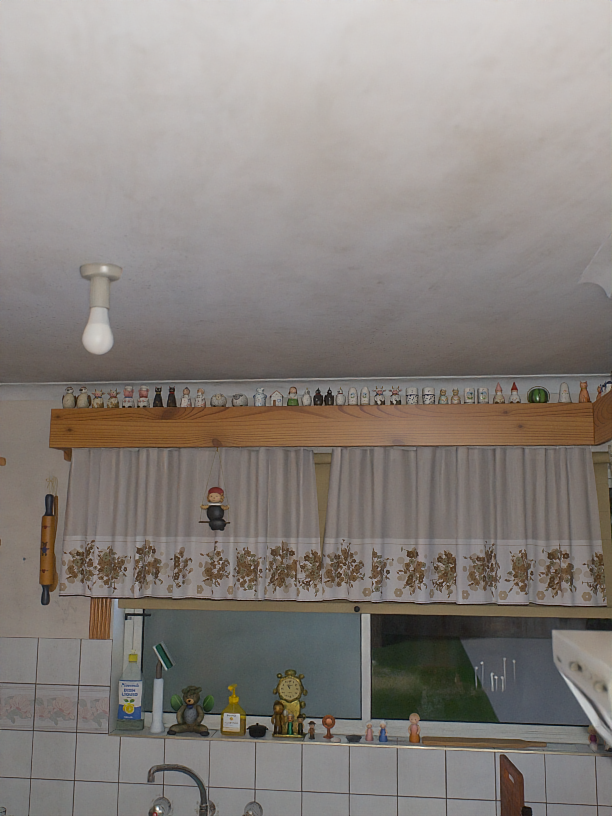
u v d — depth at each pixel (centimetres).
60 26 84.3
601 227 138.7
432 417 261.7
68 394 280.6
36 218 136.6
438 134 106.6
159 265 160.5
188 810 267.4
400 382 277.4
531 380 272.0
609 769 253.6
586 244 146.9
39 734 277.2
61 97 98.1
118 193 126.1
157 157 113.8
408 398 264.5
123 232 142.7
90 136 107.9
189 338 221.8
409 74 92.6
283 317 199.1
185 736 271.8
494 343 224.9
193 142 109.3
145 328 211.1
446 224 137.9
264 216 135.0
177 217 135.7
